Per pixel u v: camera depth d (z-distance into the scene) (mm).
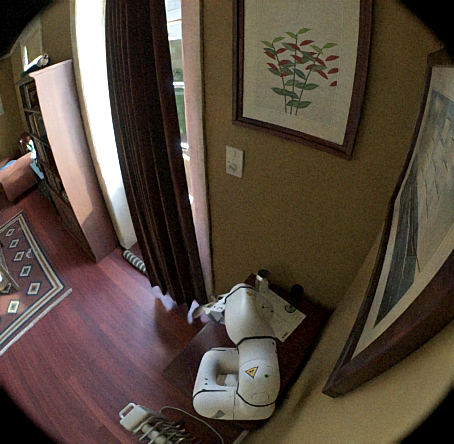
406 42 362
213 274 1530
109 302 1882
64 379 1298
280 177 856
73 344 1543
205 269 1532
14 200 3048
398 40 373
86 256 2252
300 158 766
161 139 993
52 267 2105
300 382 658
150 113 861
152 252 1544
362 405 154
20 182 2864
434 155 236
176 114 874
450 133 176
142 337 1672
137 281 2064
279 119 718
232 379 729
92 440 976
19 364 1270
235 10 549
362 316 305
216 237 1290
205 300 1701
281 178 856
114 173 1877
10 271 1995
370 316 288
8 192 2721
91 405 1192
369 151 607
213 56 724
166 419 1042
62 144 1469
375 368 161
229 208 1108
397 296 213
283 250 1043
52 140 1384
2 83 2608
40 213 2776
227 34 643
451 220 137
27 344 1437
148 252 1539
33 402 1058
